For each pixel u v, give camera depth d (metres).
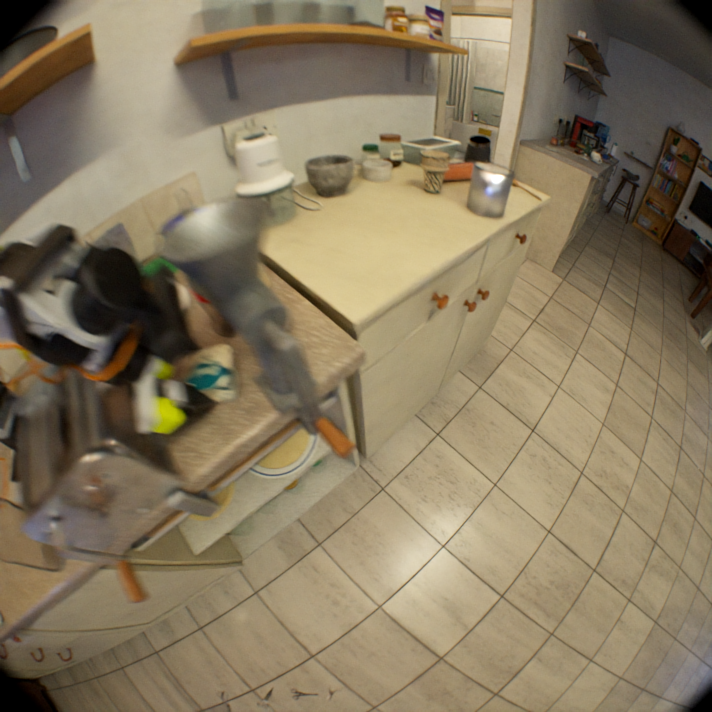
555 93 1.308
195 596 0.694
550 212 1.629
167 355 0.197
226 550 0.767
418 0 0.430
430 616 0.781
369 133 0.791
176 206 0.549
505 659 0.618
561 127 1.752
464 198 0.675
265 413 0.329
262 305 0.212
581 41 0.807
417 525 1.003
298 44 0.430
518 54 0.897
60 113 0.186
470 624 0.742
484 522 0.987
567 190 1.422
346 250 0.520
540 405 1.279
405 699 0.556
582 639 0.583
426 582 0.865
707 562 0.518
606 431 1.158
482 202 0.580
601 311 1.675
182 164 0.496
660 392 1.251
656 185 2.095
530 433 1.198
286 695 0.560
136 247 0.532
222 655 0.645
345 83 0.601
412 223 0.580
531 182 1.594
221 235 0.221
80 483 0.154
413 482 1.107
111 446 0.178
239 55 0.376
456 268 0.579
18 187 0.204
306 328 0.406
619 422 1.177
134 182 0.436
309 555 0.940
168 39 0.237
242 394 0.345
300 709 0.518
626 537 0.821
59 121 0.197
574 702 0.357
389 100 0.732
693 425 1.072
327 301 0.439
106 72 0.201
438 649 0.691
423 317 0.611
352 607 0.817
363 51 0.537
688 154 1.414
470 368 1.424
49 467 0.165
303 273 0.482
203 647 0.652
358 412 0.743
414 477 1.120
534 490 1.041
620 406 1.231
